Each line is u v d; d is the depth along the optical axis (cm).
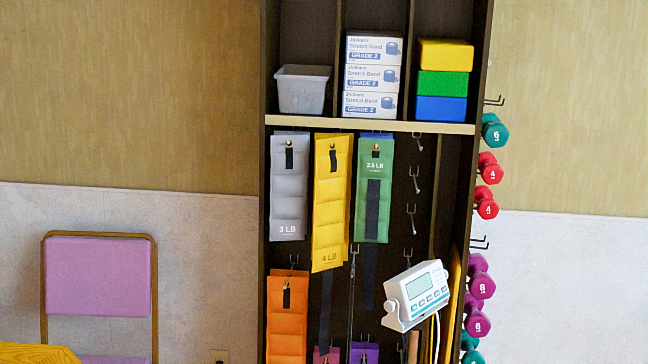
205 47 242.3
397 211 237.2
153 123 251.5
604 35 231.1
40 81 250.4
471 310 241.3
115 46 244.7
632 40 230.9
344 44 234.3
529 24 231.9
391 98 210.6
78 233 252.1
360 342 246.2
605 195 246.2
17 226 266.3
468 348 246.0
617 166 242.9
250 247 261.4
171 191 257.5
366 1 229.8
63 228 265.1
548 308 259.0
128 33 243.1
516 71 236.5
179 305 270.5
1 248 269.5
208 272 265.6
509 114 240.7
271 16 214.5
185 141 252.5
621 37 230.8
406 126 210.3
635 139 239.9
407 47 204.1
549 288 256.7
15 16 244.5
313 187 221.3
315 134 216.7
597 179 244.8
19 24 245.2
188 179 256.5
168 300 270.3
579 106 238.2
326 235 216.3
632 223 247.4
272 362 234.5
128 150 255.2
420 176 233.2
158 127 251.8
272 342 232.4
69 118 253.4
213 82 245.6
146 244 250.5
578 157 243.1
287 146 211.1
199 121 250.0
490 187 248.5
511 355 265.6
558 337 262.0
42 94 251.7
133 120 251.8
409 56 204.7
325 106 228.2
